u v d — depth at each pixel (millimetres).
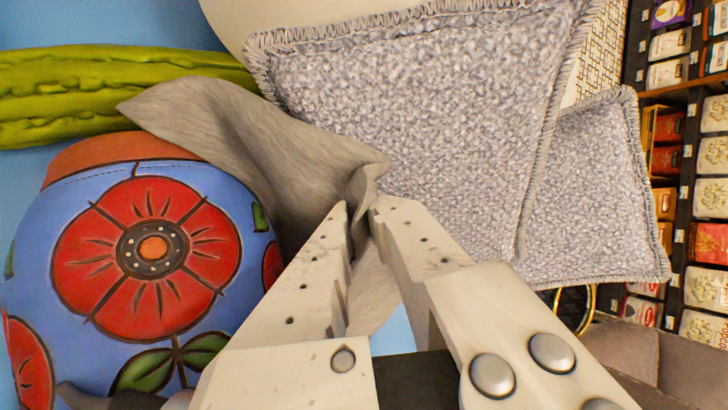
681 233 1431
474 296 53
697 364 1054
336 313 75
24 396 73
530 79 90
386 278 169
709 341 1306
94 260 76
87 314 73
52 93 104
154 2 143
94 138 95
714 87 1529
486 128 102
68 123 111
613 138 153
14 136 104
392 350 211
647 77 1659
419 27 92
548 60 87
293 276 77
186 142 105
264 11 104
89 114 112
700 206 1397
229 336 85
